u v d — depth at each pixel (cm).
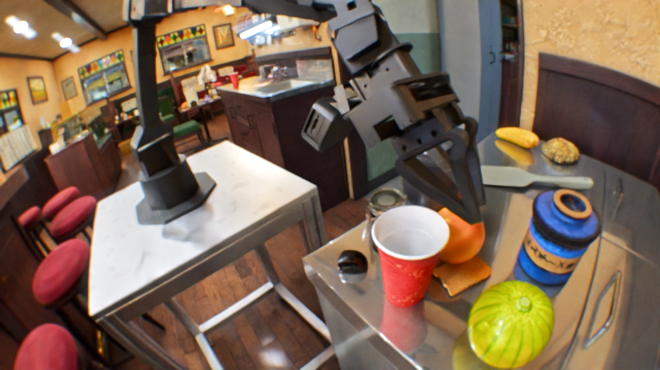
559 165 48.1
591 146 52.0
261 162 63.8
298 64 173.2
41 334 27.2
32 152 206.2
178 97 463.4
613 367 9.8
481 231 28.5
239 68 571.6
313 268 36.5
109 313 27.1
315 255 38.7
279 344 97.7
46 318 48.6
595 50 40.5
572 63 48.1
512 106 219.1
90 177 203.4
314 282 39.2
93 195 209.8
